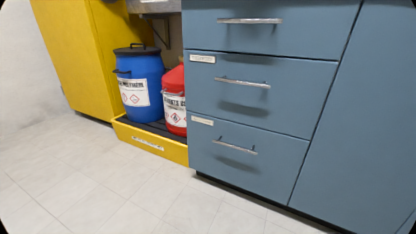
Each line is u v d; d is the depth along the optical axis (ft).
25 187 2.774
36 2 3.493
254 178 2.251
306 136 1.717
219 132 2.195
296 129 1.733
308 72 1.480
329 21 1.282
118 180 2.934
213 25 1.676
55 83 4.735
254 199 2.653
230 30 1.624
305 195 2.008
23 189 2.738
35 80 4.341
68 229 2.219
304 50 1.427
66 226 2.252
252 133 1.984
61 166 3.201
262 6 1.431
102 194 2.686
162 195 2.691
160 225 2.284
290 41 1.445
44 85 4.527
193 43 1.849
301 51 1.440
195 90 2.093
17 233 2.128
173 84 2.780
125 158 3.422
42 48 4.328
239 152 2.184
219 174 2.520
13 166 3.176
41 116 4.613
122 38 3.669
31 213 2.391
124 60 3.076
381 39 1.199
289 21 1.391
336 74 1.404
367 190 1.668
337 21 1.263
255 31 1.533
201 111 2.185
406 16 1.093
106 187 2.803
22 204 2.506
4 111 3.948
